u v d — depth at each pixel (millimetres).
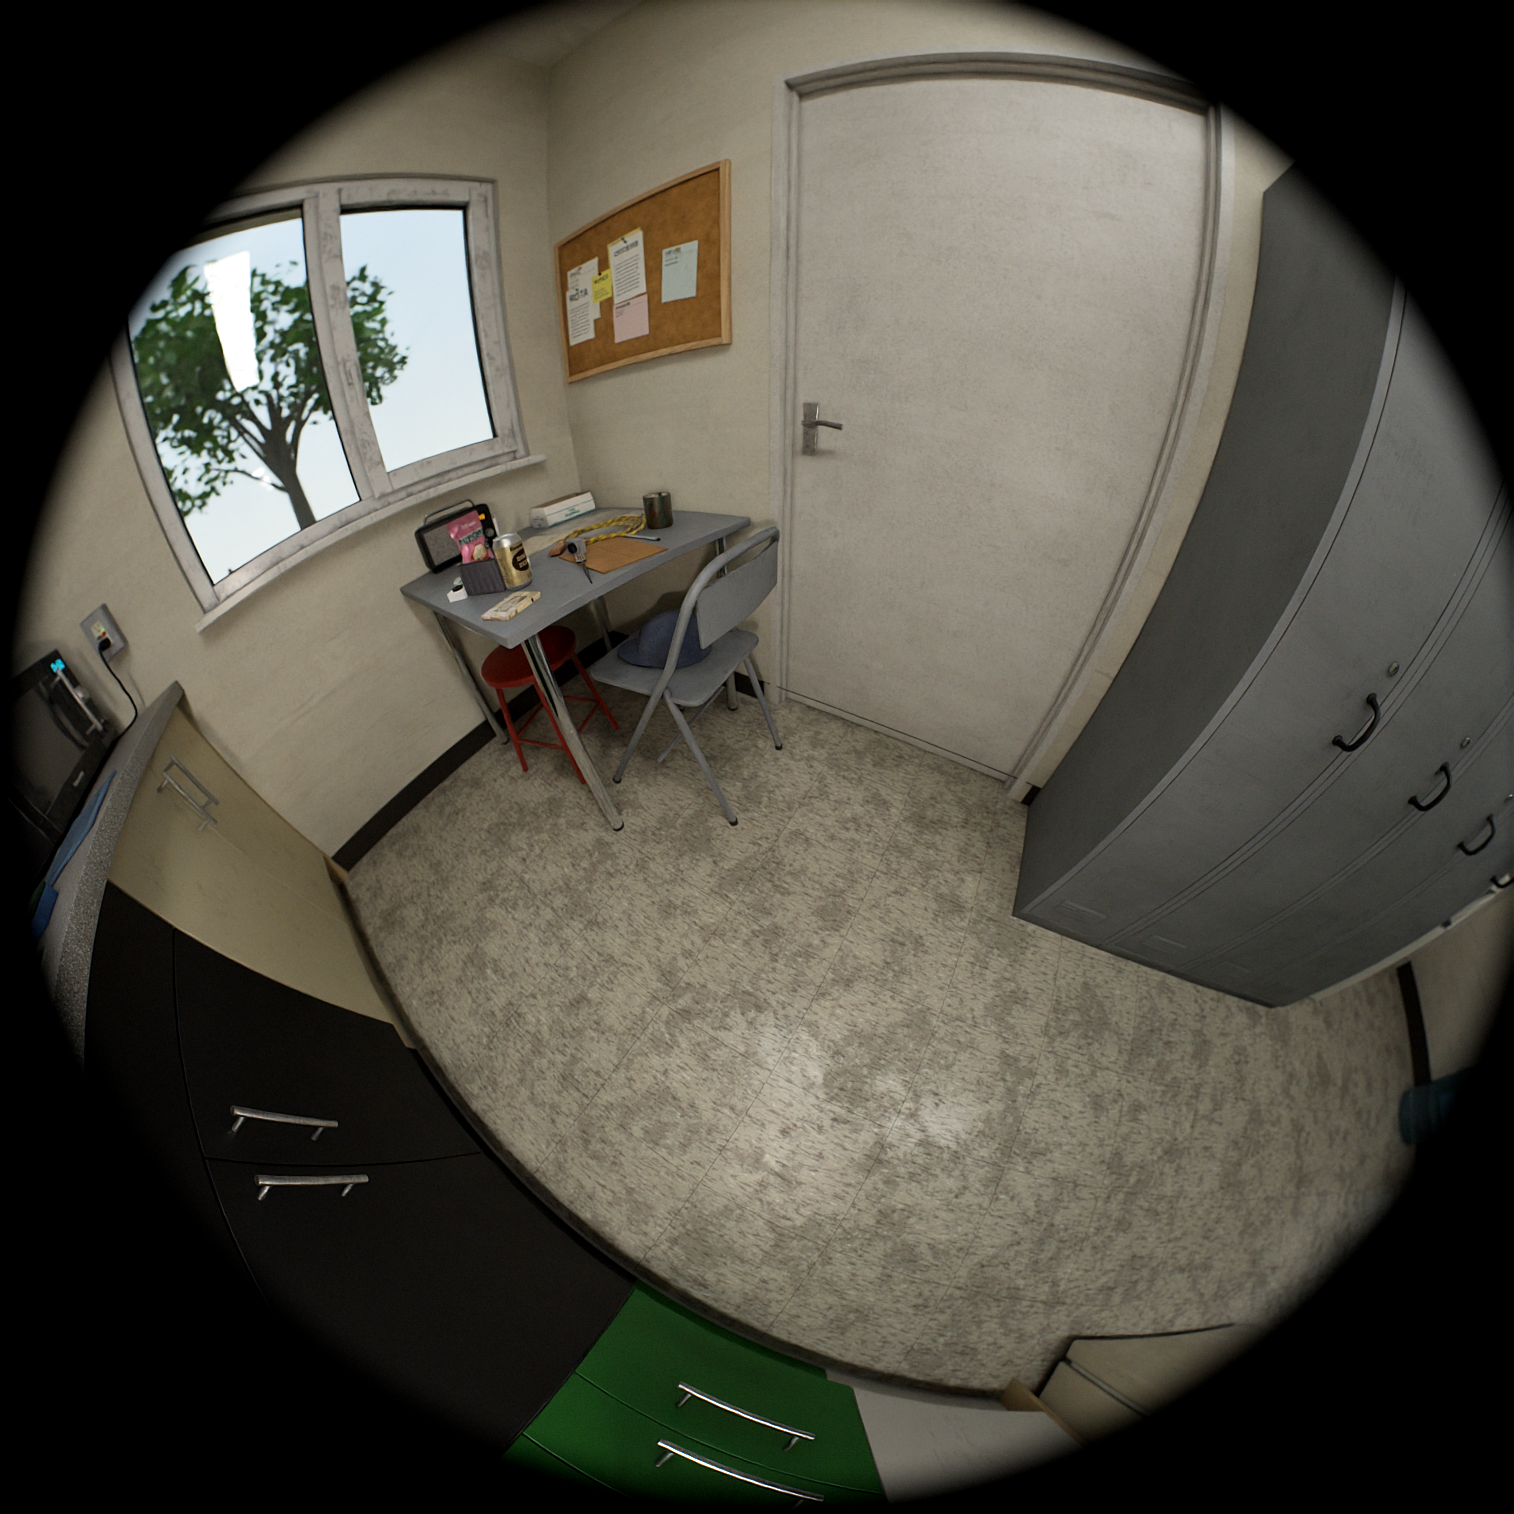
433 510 878
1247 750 370
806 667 1454
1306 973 403
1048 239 312
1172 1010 658
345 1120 214
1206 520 443
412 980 729
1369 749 205
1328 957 343
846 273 553
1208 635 432
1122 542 665
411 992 704
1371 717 191
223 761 461
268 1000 244
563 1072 653
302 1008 309
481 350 727
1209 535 435
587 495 1226
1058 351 481
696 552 1288
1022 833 1144
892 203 382
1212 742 407
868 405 776
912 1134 581
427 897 918
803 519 1082
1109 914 733
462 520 759
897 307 573
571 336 857
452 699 1206
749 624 1384
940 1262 350
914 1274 338
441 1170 281
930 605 1058
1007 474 727
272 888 441
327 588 668
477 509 930
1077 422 563
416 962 768
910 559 1002
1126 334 374
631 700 1602
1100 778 744
